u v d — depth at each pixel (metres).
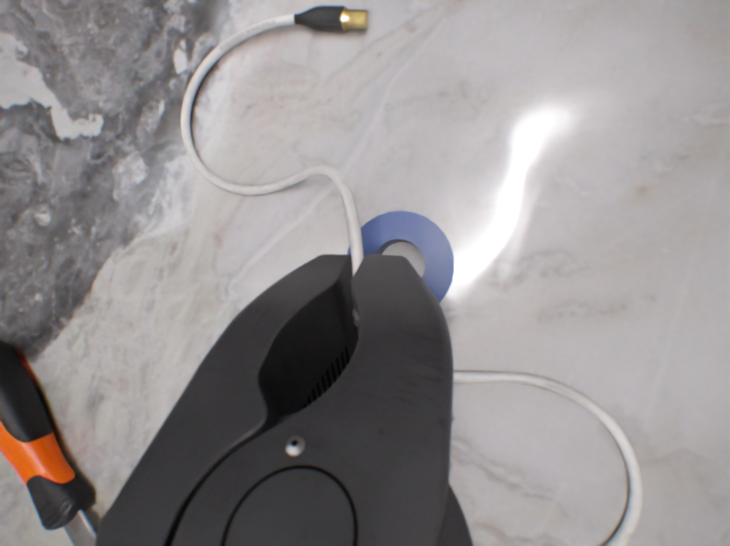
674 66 0.175
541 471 0.181
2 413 0.223
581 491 0.177
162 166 0.233
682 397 0.170
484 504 0.186
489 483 0.186
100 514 0.233
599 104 0.181
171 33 0.235
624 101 0.179
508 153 0.189
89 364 0.239
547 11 0.188
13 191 0.257
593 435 0.177
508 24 0.192
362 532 0.066
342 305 0.140
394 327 0.105
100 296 0.239
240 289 0.218
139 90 0.238
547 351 0.182
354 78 0.208
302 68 0.215
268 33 0.220
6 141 0.260
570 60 0.185
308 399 0.131
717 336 0.168
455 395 0.191
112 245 0.238
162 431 0.085
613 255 0.178
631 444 0.173
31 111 0.256
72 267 0.244
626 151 0.178
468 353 0.190
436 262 0.180
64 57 0.252
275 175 0.216
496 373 0.183
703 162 0.171
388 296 0.119
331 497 0.071
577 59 0.184
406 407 0.084
